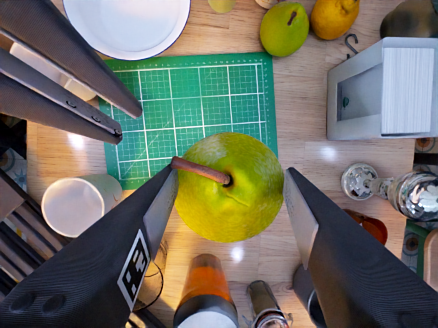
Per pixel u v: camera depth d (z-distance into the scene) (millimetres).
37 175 369
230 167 104
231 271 411
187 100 379
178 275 403
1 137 947
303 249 92
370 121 298
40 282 55
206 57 376
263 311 340
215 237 132
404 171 426
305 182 107
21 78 71
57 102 77
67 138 369
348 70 340
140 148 378
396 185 301
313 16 357
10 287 367
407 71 295
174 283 404
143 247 83
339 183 417
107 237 70
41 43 67
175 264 401
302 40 336
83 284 55
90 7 343
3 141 961
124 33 361
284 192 127
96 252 65
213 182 106
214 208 107
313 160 409
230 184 106
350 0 313
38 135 365
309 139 405
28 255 366
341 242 70
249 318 421
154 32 365
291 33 318
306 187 103
